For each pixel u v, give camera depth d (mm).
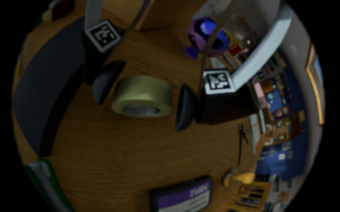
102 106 93
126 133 98
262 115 567
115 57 118
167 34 205
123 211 57
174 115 137
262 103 231
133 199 71
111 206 54
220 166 153
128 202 66
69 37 58
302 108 881
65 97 59
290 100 1373
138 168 90
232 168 163
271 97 2113
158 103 69
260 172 1950
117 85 71
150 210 68
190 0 137
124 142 93
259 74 2661
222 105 126
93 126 81
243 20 1714
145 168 94
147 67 140
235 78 52
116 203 59
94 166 67
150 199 74
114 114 97
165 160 109
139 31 161
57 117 51
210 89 54
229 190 147
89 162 66
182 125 67
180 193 85
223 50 155
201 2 165
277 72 1835
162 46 177
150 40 166
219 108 131
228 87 51
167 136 121
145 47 153
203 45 153
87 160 65
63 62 53
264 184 306
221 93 51
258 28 1828
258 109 94
